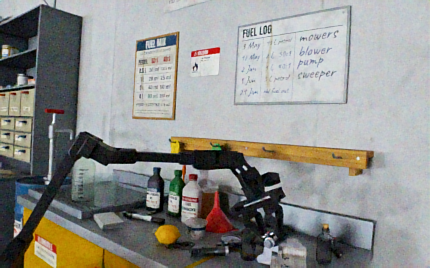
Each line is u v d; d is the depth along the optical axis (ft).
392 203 2.925
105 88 5.956
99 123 6.058
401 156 2.889
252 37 3.896
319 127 3.382
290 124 3.590
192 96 4.553
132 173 5.179
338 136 3.256
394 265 2.894
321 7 3.394
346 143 3.204
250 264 2.490
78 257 3.332
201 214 3.670
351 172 2.889
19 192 4.812
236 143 3.623
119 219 3.294
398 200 2.894
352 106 3.176
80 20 6.526
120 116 5.637
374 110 3.046
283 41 3.632
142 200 4.062
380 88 3.015
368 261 2.831
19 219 4.806
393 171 2.928
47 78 6.054
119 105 5.663
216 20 4.304
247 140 3.946
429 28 2.764
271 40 3.730
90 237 3.042
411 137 2.840
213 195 3.699
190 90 4.580
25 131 6.115
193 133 4.525
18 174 5.911
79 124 6.532
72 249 3.415
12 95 6.689
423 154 2.776
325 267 2.495
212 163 2.356
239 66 4.008
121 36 5.676
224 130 4.176
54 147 5.042
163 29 4.973
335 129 3.276
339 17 3.238
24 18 6.668
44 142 6.077
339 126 3.252
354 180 3.147
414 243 2.799
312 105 3.435
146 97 5.155
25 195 4.289
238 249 2.796
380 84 3.016
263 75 3.786
